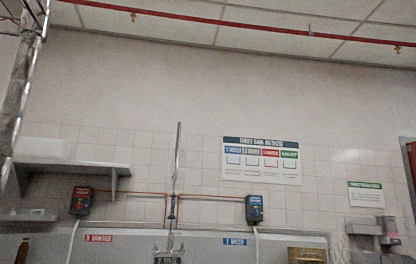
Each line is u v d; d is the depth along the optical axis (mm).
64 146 2470
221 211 2747
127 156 2773
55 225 2518
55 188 2603
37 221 2510
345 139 3167
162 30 3022
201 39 3129
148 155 2804
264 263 2615
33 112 2773
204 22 2690
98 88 2933
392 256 2831
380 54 3298
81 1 2546
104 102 2899
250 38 3088
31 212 2434
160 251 2451
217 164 2876
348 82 3394
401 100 3420
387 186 3072
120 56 3073
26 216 2388
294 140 3076
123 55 3081
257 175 2896
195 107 3025
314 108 3227
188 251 2552
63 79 2909
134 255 2484
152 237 2544
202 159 2869
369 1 2605
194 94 3068
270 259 2632
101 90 2931
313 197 2920
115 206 2627
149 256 2497
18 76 430
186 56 3190
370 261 2560
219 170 2861
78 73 2950
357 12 2723
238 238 2644
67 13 2866
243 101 3127
